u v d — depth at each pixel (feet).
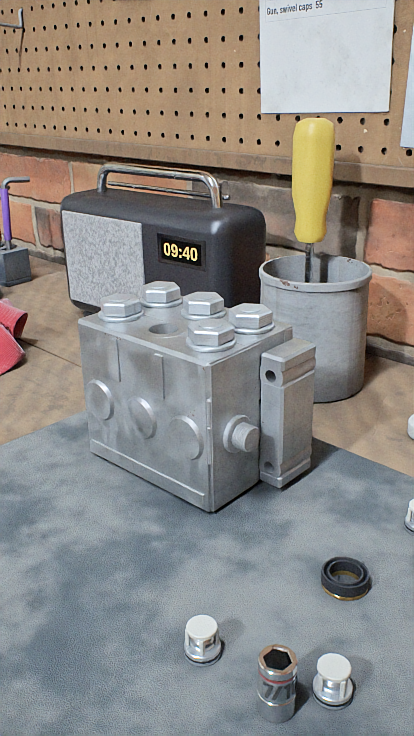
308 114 2.265
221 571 1.400
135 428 1.640
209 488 1.548
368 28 2.025
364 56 2.059
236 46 2.383
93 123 3.041
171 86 2.651
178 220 2.314
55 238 3.678
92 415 1.770
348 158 2.211
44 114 3.272
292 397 1.572
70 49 2.999
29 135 3.392
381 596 1.325
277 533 1.510
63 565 1.427
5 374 2.363
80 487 1.692
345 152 2.212
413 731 1.057
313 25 2.145
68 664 1.189
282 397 1.545
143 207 2.430
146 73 2.723
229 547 1.469
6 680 1.161
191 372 1.459
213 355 1.457
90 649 1.219
